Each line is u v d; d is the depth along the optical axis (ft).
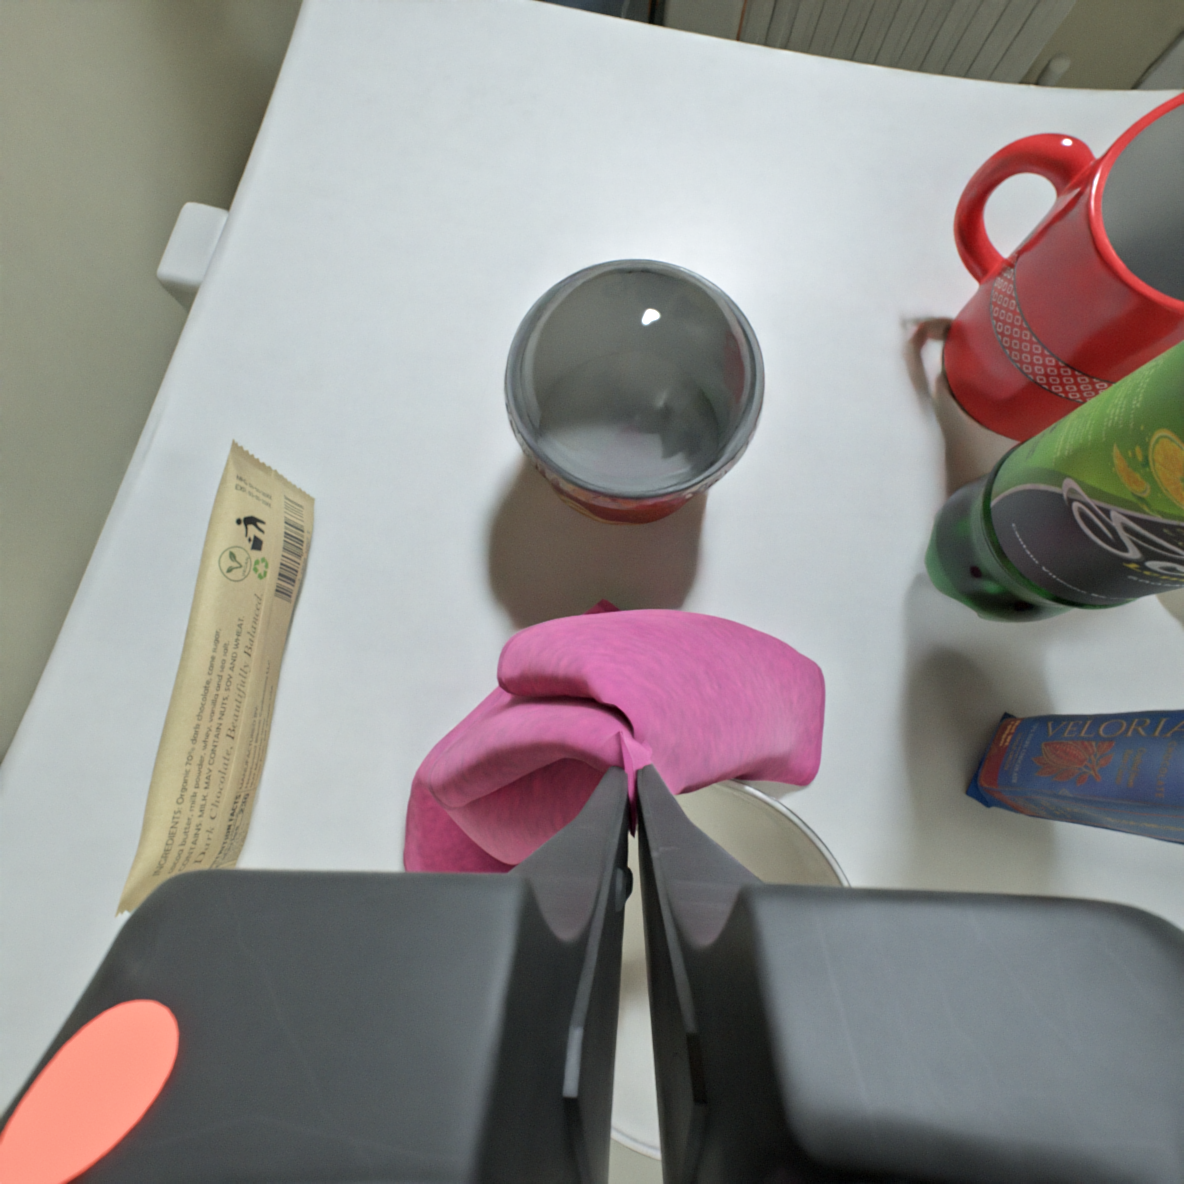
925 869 0.939
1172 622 1.007
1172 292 0.994
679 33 1.221
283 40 1.731
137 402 1.514
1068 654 0.997
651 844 0.318
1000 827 0.950
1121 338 0.818
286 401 1.078
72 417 1.361
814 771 0.950
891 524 1.037
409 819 0.904
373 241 1.135
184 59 1.456
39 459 1.313
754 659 0.842
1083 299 0.817
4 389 1.221
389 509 1.042
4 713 1.378
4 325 1.200
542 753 0.523
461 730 0.848
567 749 0.487
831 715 0.980
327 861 0.940
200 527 1.036
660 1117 0.332
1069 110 1.178
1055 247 0.837
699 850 0.307
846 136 1.174
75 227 1.286
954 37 3.495
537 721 0.547
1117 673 0.992
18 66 1.176
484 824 0.714
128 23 1.335
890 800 0.956
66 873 0.939
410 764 0.966
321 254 1.130
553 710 0.571
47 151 1.222
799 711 0.911
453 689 0.987
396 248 1.132
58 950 0.920
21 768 0.966
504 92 1.193
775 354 1.094
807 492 1.047
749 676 0.785
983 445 1.062
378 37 1.214
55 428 1.331
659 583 1.019
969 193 0.958
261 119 1.705
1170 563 0.646
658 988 0.299
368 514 1.041
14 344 1.221
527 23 1.220
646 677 0.558
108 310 1.387
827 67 1.201
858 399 1.078
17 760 0.970
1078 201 0.810
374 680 0.990
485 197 1.152
